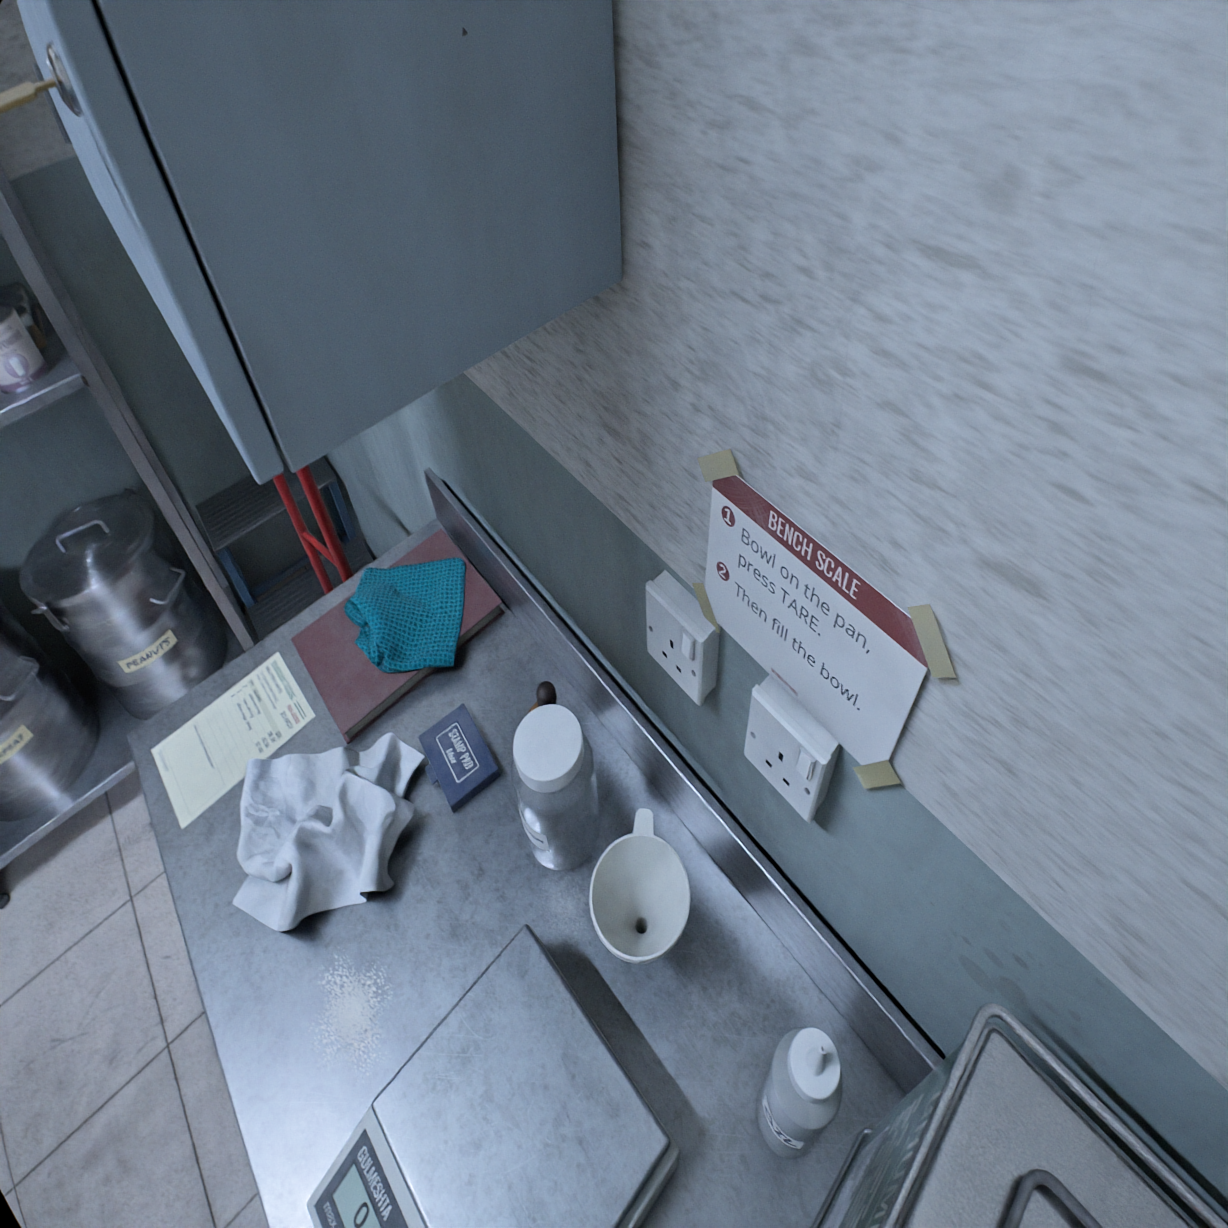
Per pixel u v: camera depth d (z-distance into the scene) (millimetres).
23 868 1773
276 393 362
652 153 445
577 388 660
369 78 329
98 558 1643
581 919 784
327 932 781
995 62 270
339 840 792
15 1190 1330
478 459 983
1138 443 287
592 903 668
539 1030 637
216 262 315
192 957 768
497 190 407
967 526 374
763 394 459
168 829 864
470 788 869
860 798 568
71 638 1674
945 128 296
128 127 272
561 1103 601
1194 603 296
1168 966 388
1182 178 239
